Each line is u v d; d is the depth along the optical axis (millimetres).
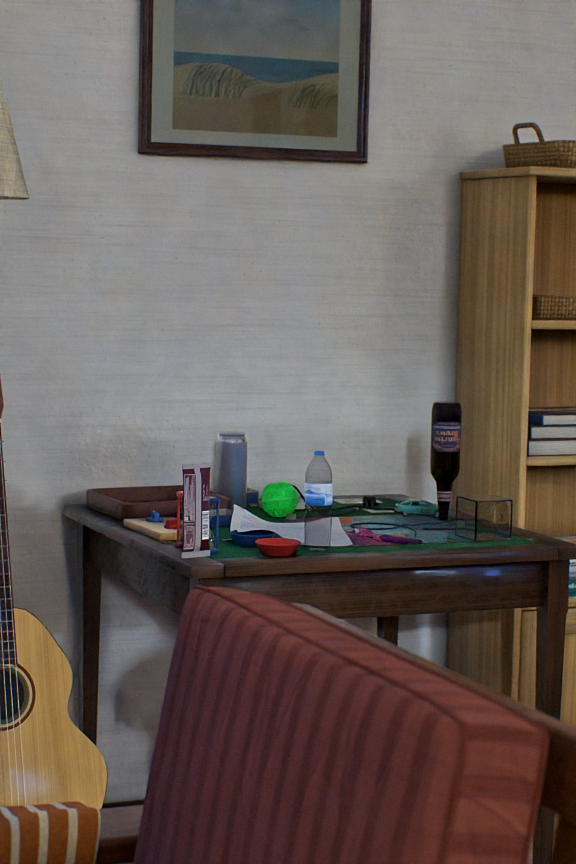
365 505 3885
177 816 1896
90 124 3782
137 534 3434
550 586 3408
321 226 4005
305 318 4012
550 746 1557
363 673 1609
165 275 3878
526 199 3841
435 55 4071
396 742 1512
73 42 3751
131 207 3834
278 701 1721
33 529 3821
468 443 4093
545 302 3898
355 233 4039
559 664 3437
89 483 3858
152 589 3402
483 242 4014
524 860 1482
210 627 1913
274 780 1696
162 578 3348
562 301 3915
